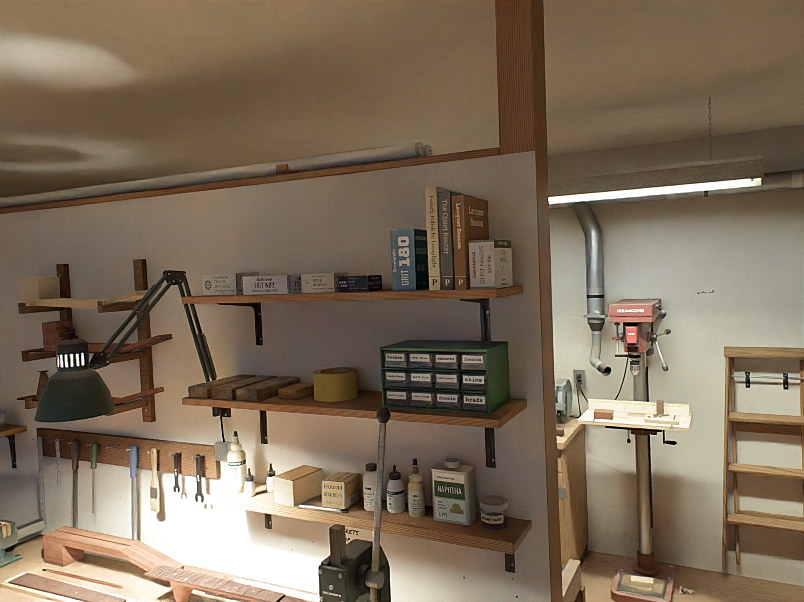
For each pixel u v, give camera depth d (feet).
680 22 6.086
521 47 5.030
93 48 6.116
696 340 12.274
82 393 4.923
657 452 12.708
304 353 6.123
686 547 12.583
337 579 4.405
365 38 6.104
